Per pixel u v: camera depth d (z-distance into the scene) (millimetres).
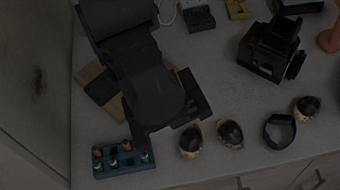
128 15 301
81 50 792
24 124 459
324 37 699
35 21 574
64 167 591
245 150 595
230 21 785
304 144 585
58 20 722
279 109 633
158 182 582
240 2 800
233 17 774
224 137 584
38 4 603
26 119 469
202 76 702
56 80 641
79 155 631
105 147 606
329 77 660
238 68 702
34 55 545
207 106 409
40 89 546
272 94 655
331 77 659
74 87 729
